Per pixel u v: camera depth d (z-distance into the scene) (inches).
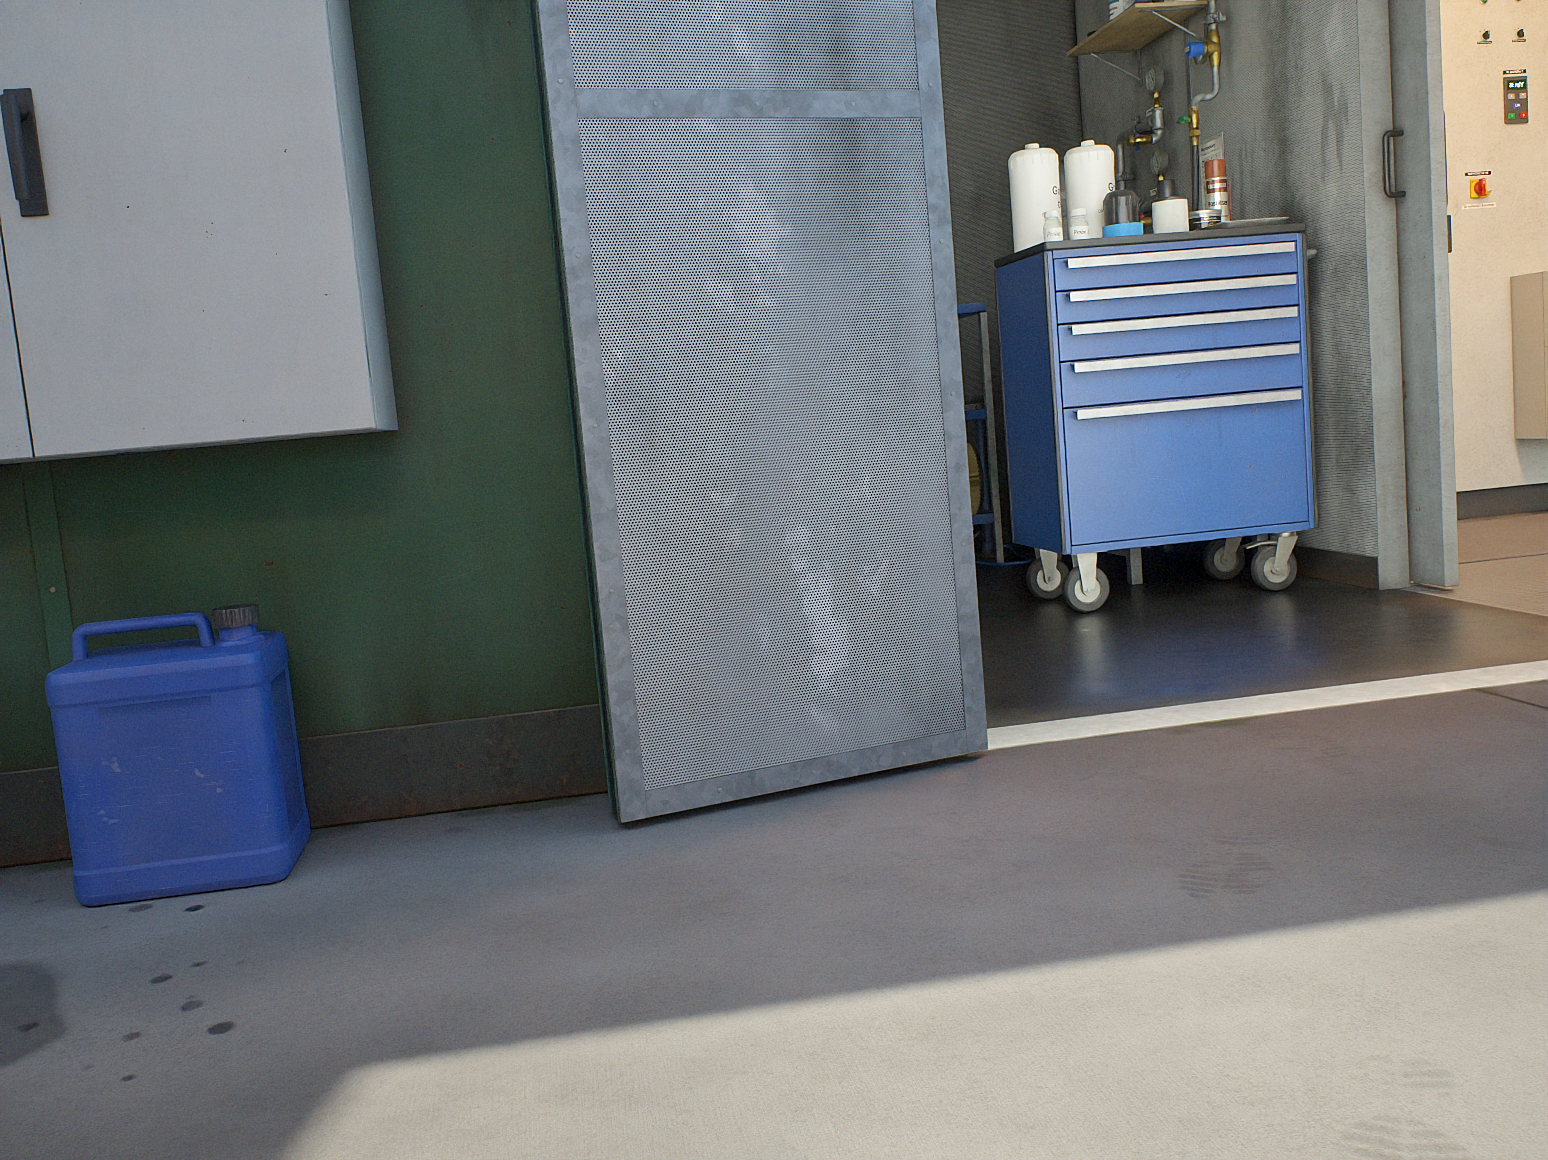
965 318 215.18
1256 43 163.12
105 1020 63.33
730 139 84.93
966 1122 47.88
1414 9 140.40
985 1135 46.93
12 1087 57.22
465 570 92.10
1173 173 186.86
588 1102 51.65
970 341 215.65
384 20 88.05
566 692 93.88
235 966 68.63
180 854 79.96
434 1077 54.78
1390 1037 51.23
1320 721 97.24
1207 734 96.42
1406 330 147.06
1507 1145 43.65
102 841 79.27
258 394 77.08
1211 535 151.30
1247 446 150.92
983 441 210.25
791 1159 46.50
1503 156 200.52
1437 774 82.65
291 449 89.72
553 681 93.68
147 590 89.24
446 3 88.50
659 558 84.99
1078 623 145.69
